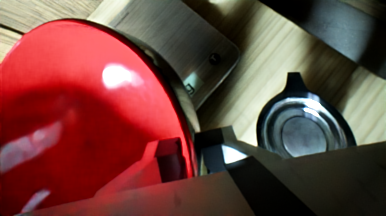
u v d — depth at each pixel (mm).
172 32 417
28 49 125
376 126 270
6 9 436
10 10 441
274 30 363
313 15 1109
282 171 58
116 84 154
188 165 117
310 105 265
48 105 148
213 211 51
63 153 147
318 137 286
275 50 350
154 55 102
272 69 341
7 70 126
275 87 329
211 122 344
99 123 155
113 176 143
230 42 366
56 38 127
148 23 448
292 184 54
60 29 117
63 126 151
